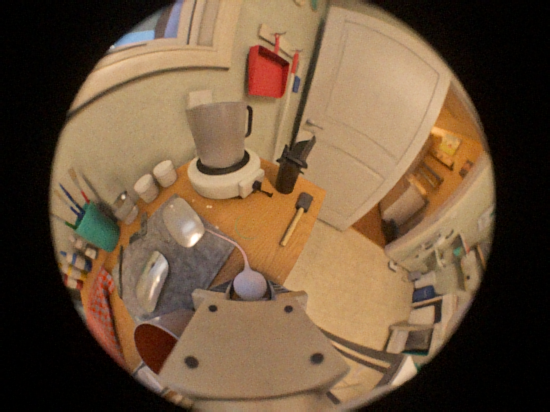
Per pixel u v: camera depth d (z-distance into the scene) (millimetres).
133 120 79
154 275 84
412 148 339
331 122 614
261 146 636
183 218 146
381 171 614
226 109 116
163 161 199
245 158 226
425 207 762
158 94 93
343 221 1155
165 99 118
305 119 683
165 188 208
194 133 130
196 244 148
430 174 685
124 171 113
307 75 486
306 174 1019
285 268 155
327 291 803
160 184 200
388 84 189
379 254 1082
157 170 176
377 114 388
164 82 82
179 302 85
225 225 184
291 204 236
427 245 468
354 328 490
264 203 227
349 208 1008
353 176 789
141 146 134
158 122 143
